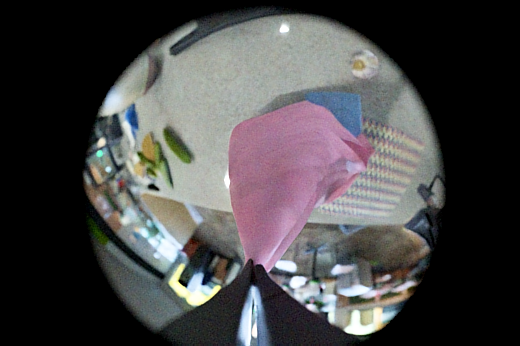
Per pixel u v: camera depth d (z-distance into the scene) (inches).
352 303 78.80
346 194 10.98
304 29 3.78
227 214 90.79
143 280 83.75
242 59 6.66
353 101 6.15
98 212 51.48
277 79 7.29
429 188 4.25
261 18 3.62
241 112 9.82
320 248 79.27
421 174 5.96
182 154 13.86
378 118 6.12
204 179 16.57
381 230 54.63
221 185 16.10
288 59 5.98
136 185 34.65
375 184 9.13
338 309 80.27
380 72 3.75
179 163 16.52
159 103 10.96
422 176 5.96
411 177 6.74
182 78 8.43
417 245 46.77
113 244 64.46
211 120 11.02
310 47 4.80
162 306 62.02
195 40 5.09
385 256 67.09
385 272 81.51
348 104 6.43
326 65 5.41
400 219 9.74
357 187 10.11
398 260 64.96
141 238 108.39
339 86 6.10
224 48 6.05
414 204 7.83
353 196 10.79
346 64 4.72
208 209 96.64
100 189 55.62
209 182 16.57
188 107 10.63
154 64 6.30
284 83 7.36
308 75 6.41
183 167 16.72
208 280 124.59
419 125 4.07
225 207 18.72
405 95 3.59
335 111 7.14
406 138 5.43
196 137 12.79
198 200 20.46
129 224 93.43
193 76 8.21
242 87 8.35
